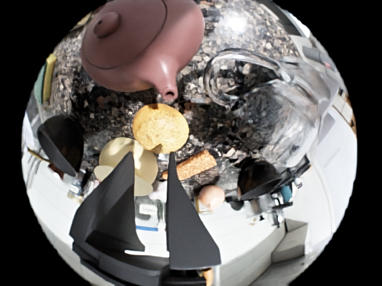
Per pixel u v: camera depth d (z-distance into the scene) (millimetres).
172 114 109
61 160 93
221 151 192
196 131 154
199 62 84
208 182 293
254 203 392
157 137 111
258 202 381
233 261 279
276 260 226
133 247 56
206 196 260
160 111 103
